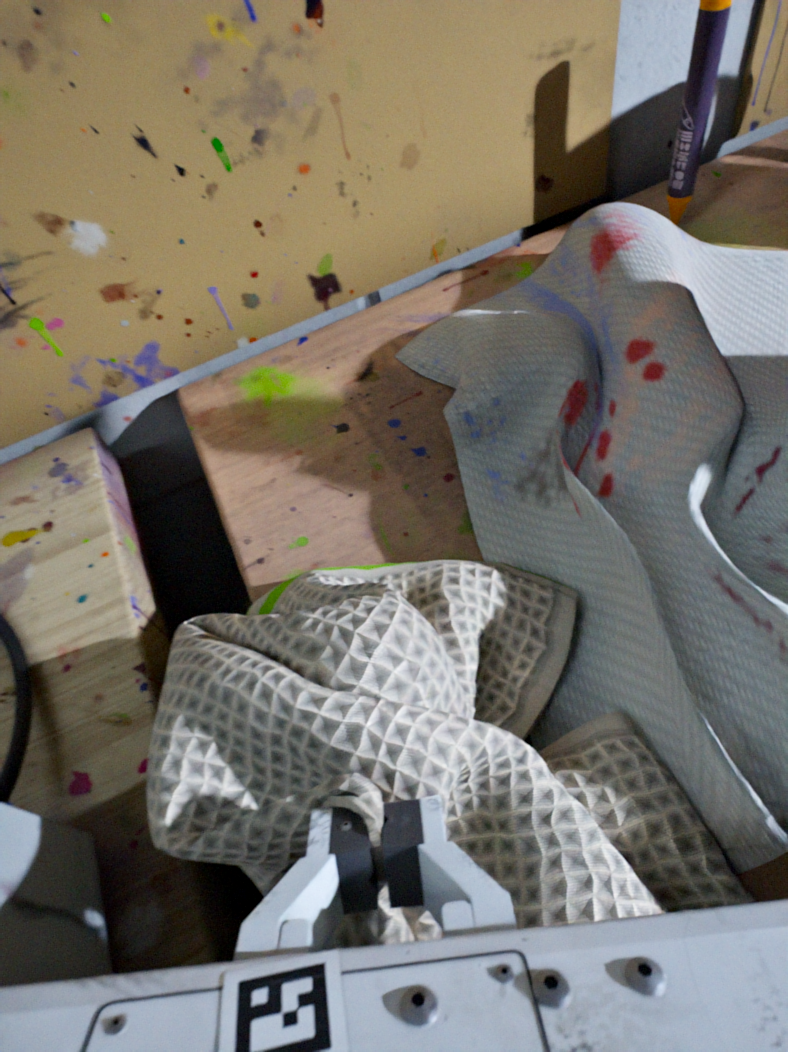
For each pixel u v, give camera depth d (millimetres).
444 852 142
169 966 214
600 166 406
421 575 264
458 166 367
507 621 249
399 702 180
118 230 317
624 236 332
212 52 282
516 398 297
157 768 191
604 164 406
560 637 242
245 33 282
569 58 349
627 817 197
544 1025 98
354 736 173
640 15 354
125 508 363
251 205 334
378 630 190
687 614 250
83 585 310
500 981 105
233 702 185
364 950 113
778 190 399
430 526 298
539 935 112
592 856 180
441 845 145
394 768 171
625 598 238
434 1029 99
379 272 394
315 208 350
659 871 193
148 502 458
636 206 358
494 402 297
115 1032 102
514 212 403
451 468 315
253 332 387
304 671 191
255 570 299
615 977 104
